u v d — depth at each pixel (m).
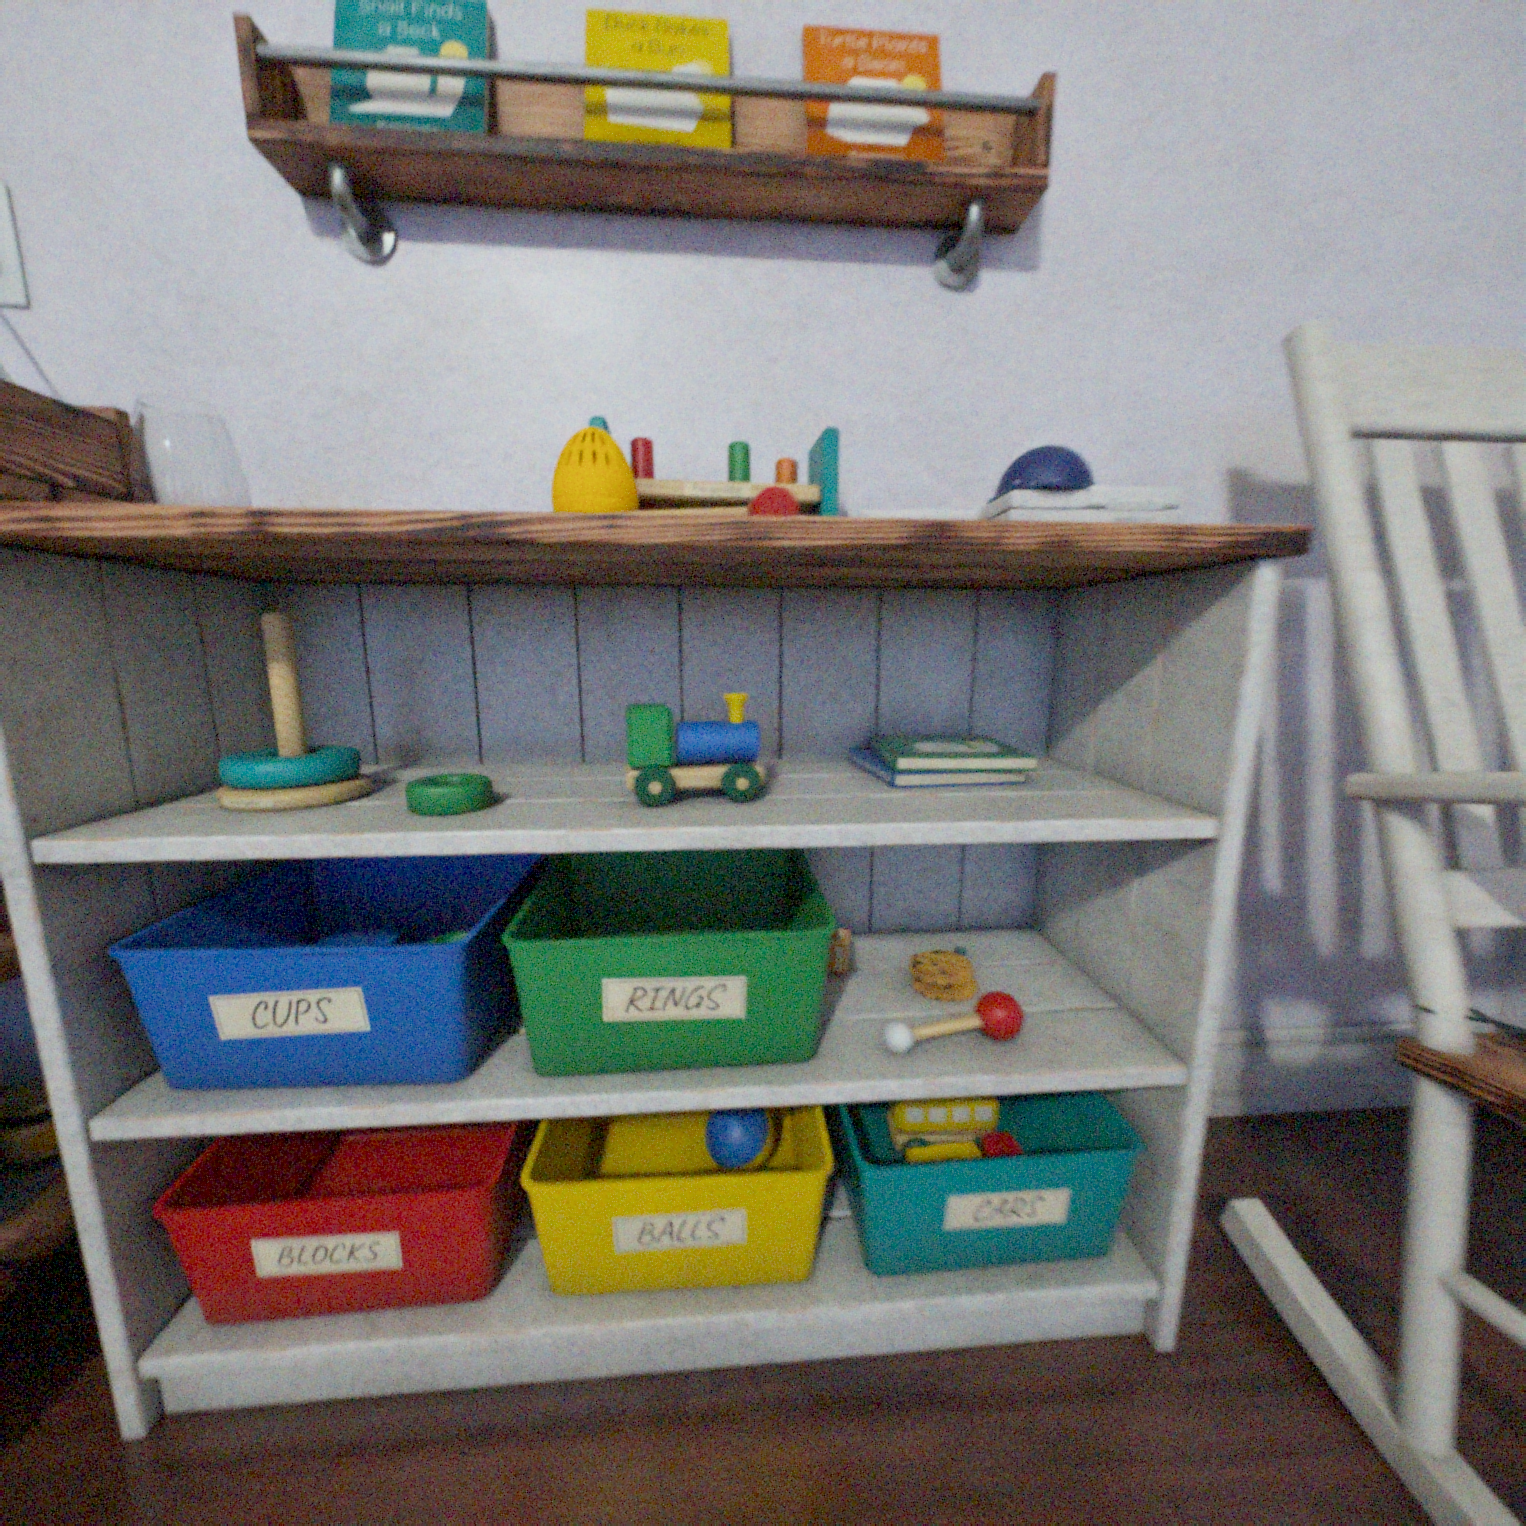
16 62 0.698
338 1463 0.599
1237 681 0.576
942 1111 0.826
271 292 0.754
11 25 0.693
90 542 0.492
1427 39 0.802
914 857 0.923
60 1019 0.542
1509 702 0.621
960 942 0.903
